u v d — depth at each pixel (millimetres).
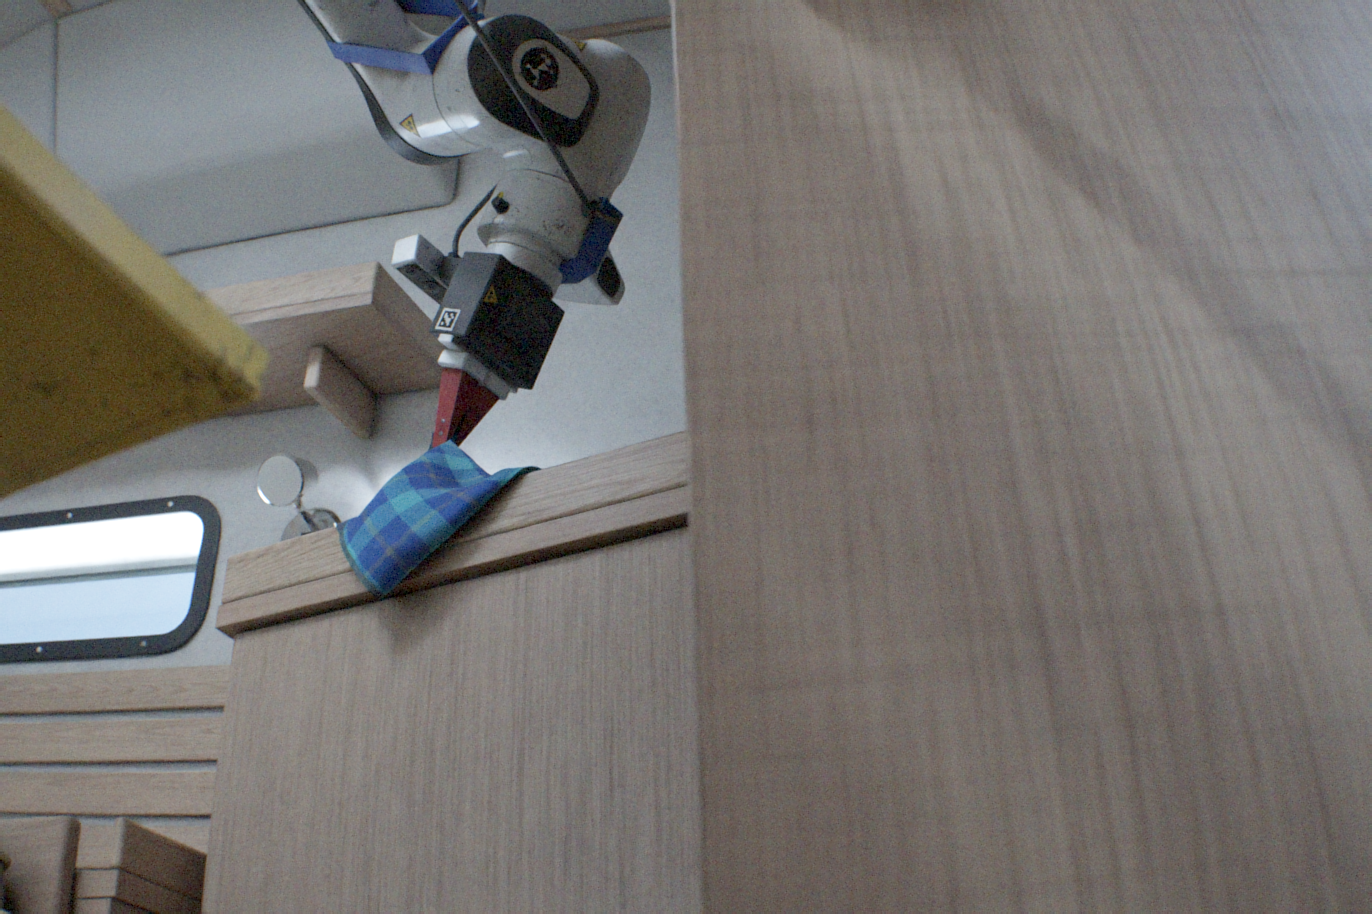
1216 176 330
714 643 264
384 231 1503
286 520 1292
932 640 261
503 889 656
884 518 278
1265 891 225
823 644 262
